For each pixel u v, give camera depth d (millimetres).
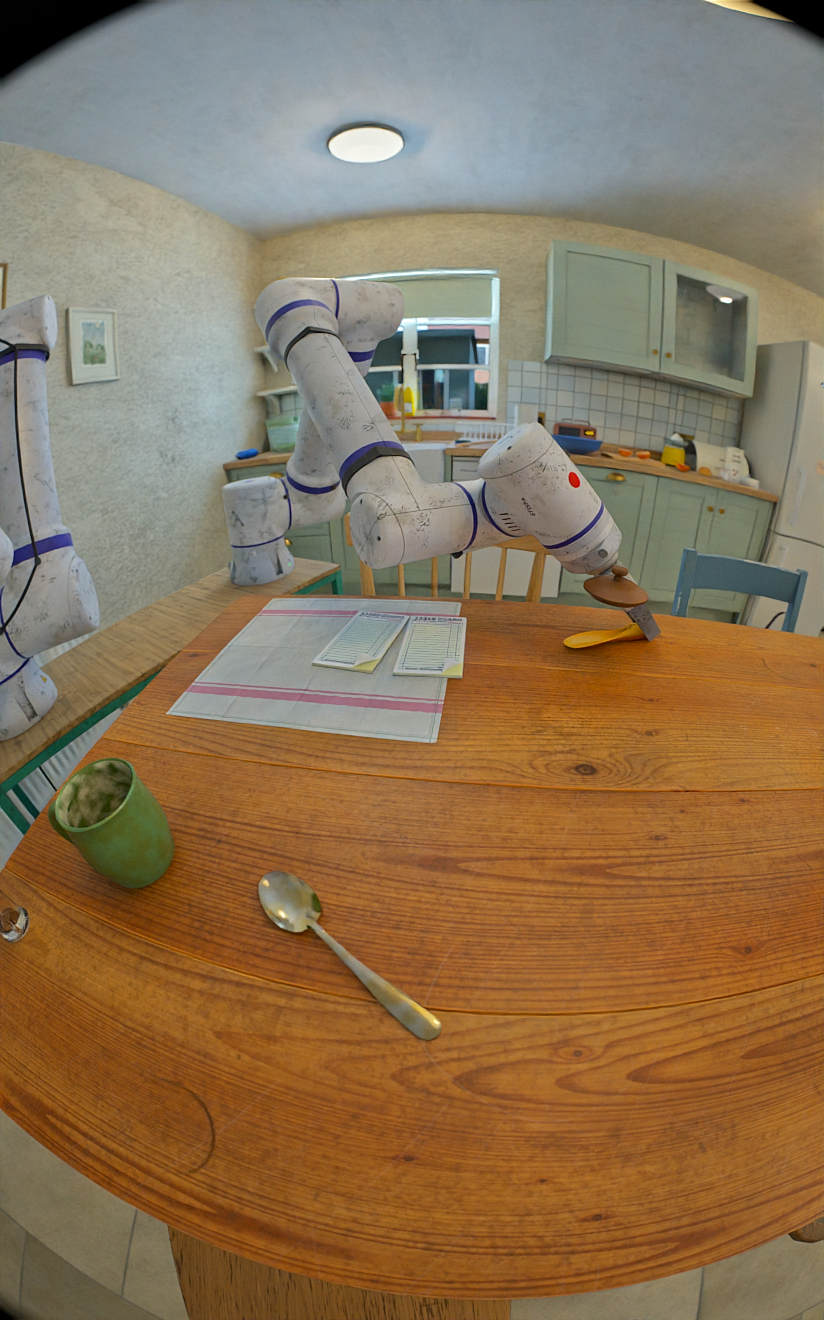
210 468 1898
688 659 598
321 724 474
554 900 306
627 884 313
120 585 1431
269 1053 204
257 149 639
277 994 240
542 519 488
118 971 228
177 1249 132
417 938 283
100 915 263
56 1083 137
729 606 2223
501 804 387
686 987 236
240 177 817
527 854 342
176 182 688
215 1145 142
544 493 460
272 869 324
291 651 602
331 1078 195
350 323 619
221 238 1239
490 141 743
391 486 491
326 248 1633
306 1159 147
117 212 601
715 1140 137
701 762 423
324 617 689
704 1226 84
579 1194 127
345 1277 77
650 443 2235
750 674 568
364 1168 146
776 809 361
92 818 296
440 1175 145
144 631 927
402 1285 76
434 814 377
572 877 322
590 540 498
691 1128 149
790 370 1396
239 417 2039
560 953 270
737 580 870
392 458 499
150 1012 209
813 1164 91
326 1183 135
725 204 810
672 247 1403
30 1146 284
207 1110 161
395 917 296
